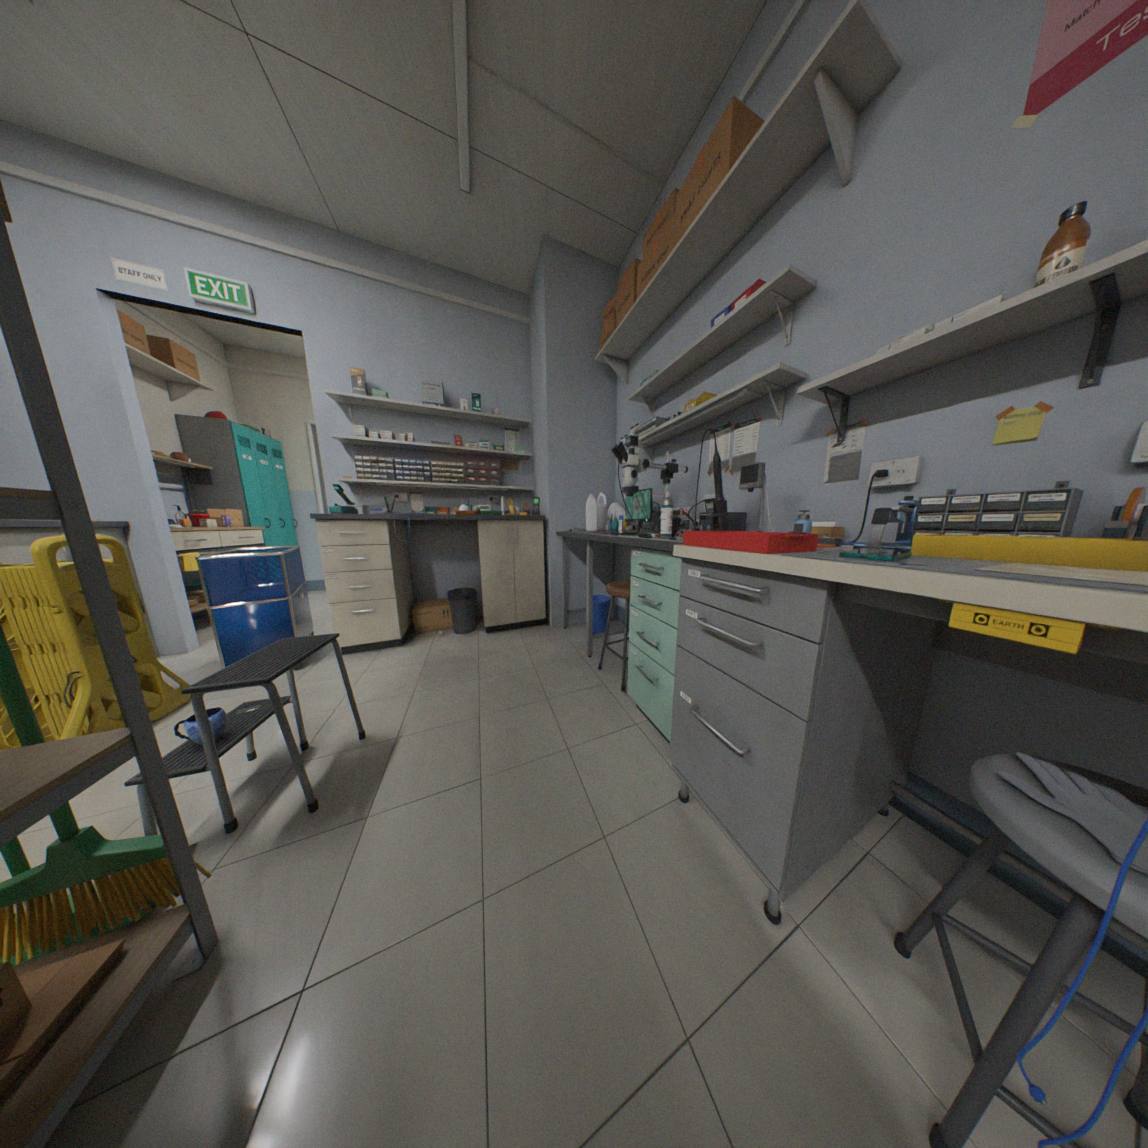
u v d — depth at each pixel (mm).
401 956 643
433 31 1276
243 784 1067
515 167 1781
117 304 2421
